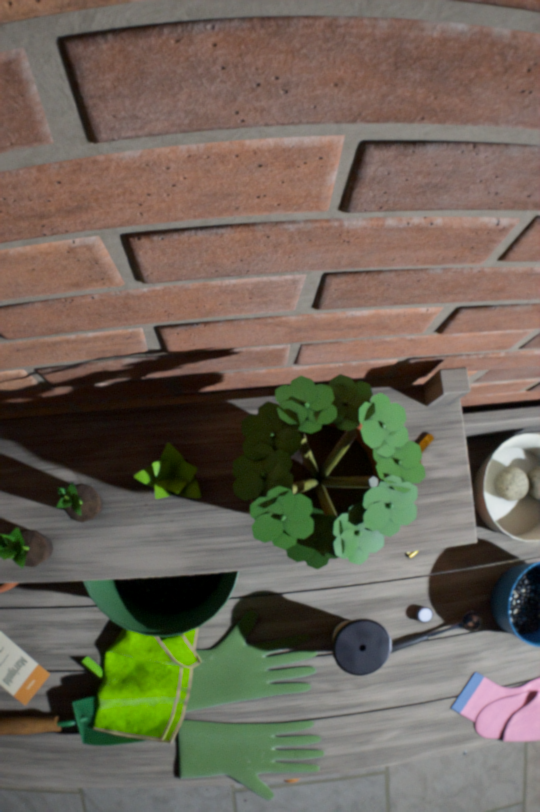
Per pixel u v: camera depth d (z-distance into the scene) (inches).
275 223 12.71
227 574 35.87
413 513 19.02
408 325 20.04
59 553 24.92
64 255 13.05
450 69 7.92
